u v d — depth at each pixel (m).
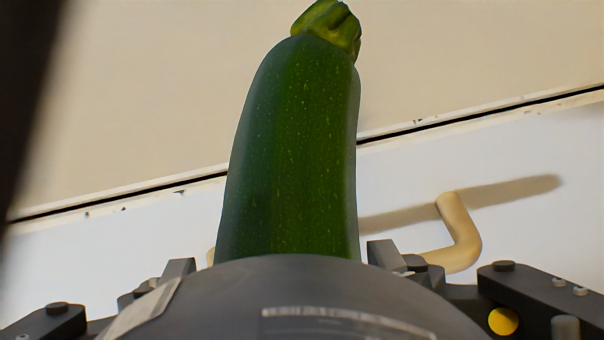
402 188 0.372
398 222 0.382
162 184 0.355
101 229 0.351
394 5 0.429
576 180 0.390
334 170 0.277
